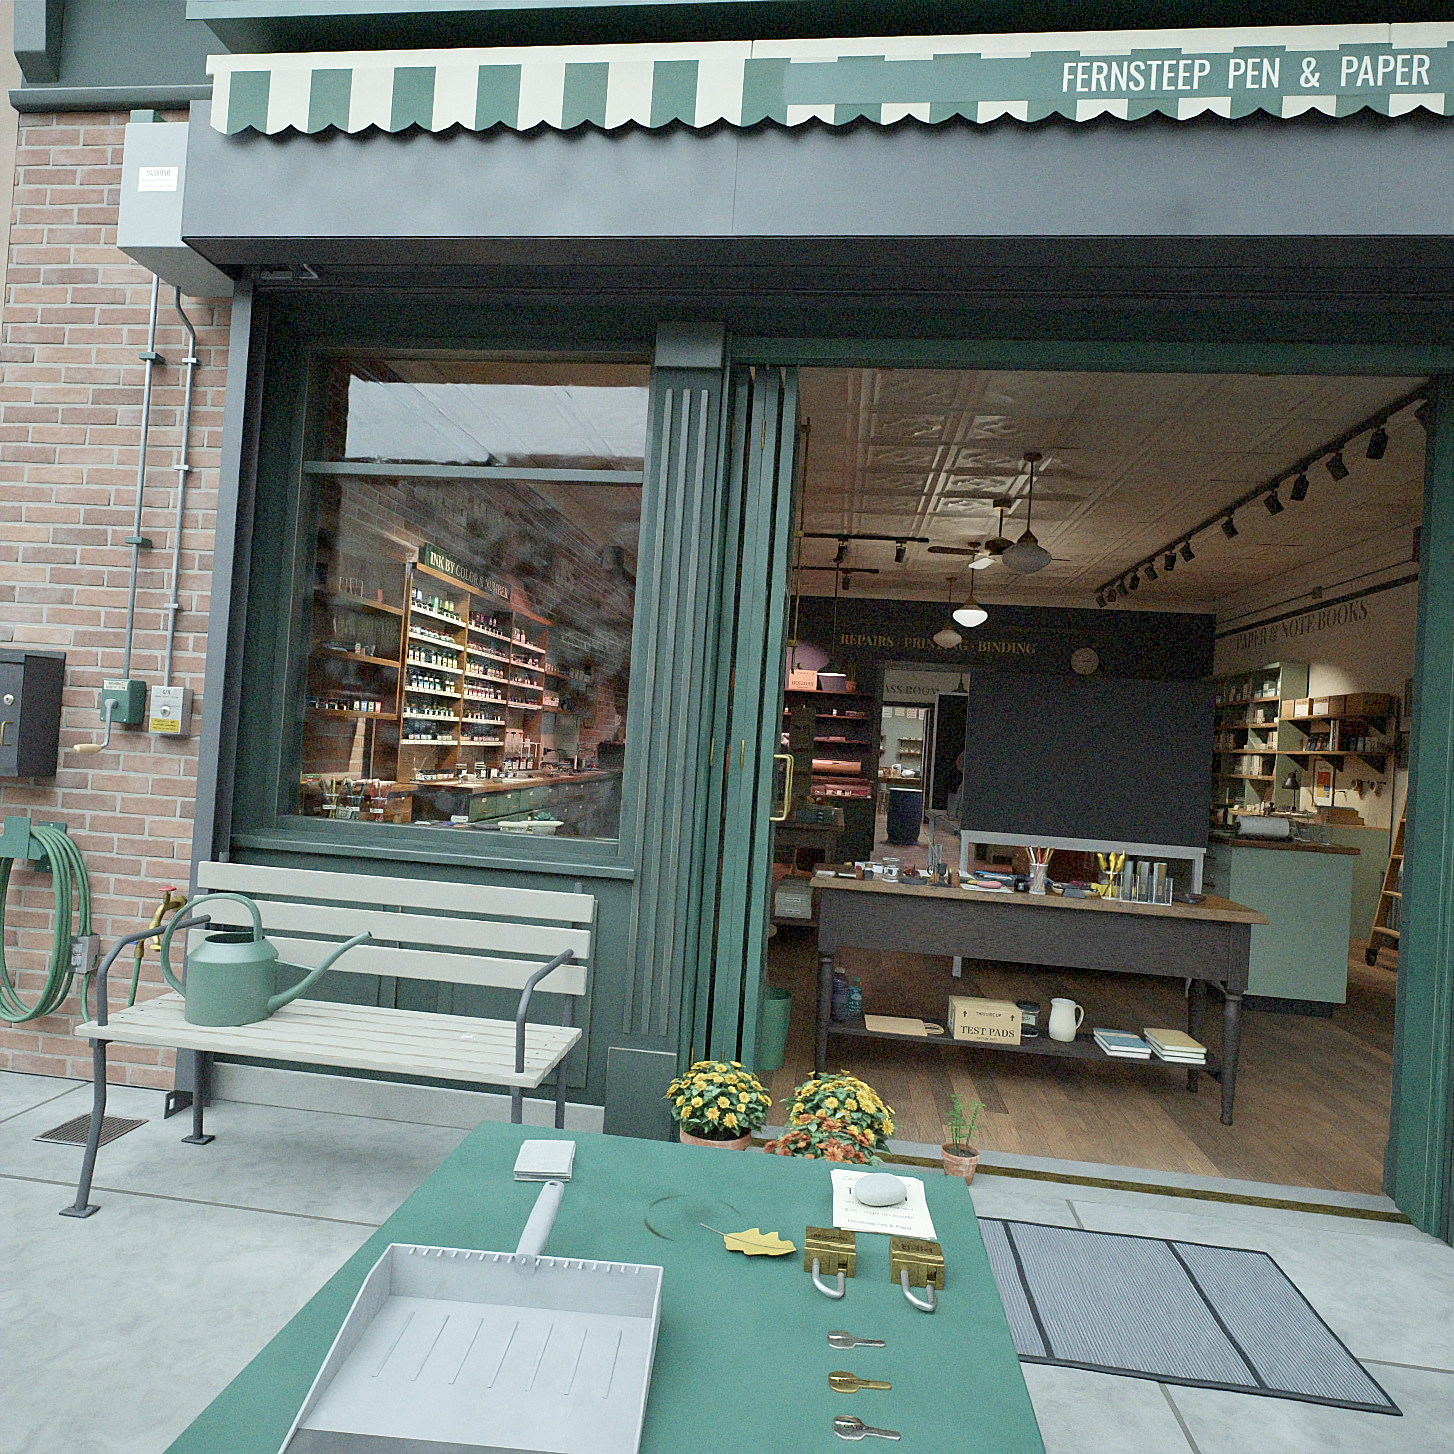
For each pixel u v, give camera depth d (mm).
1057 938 3454
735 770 3028
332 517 4338
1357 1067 4171
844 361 2942
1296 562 9101
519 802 6046
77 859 3101
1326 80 2302
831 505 8138
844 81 2447
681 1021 2907
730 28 2594
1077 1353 1999
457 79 2578
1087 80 2372
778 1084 3493
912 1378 787
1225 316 2728
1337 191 2321
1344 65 2298
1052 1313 2139
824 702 12095
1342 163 2322
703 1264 938
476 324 3020
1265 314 2715
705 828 3052
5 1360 1777
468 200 2597
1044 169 2409
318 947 2659
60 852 3058
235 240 2694
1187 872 5673
